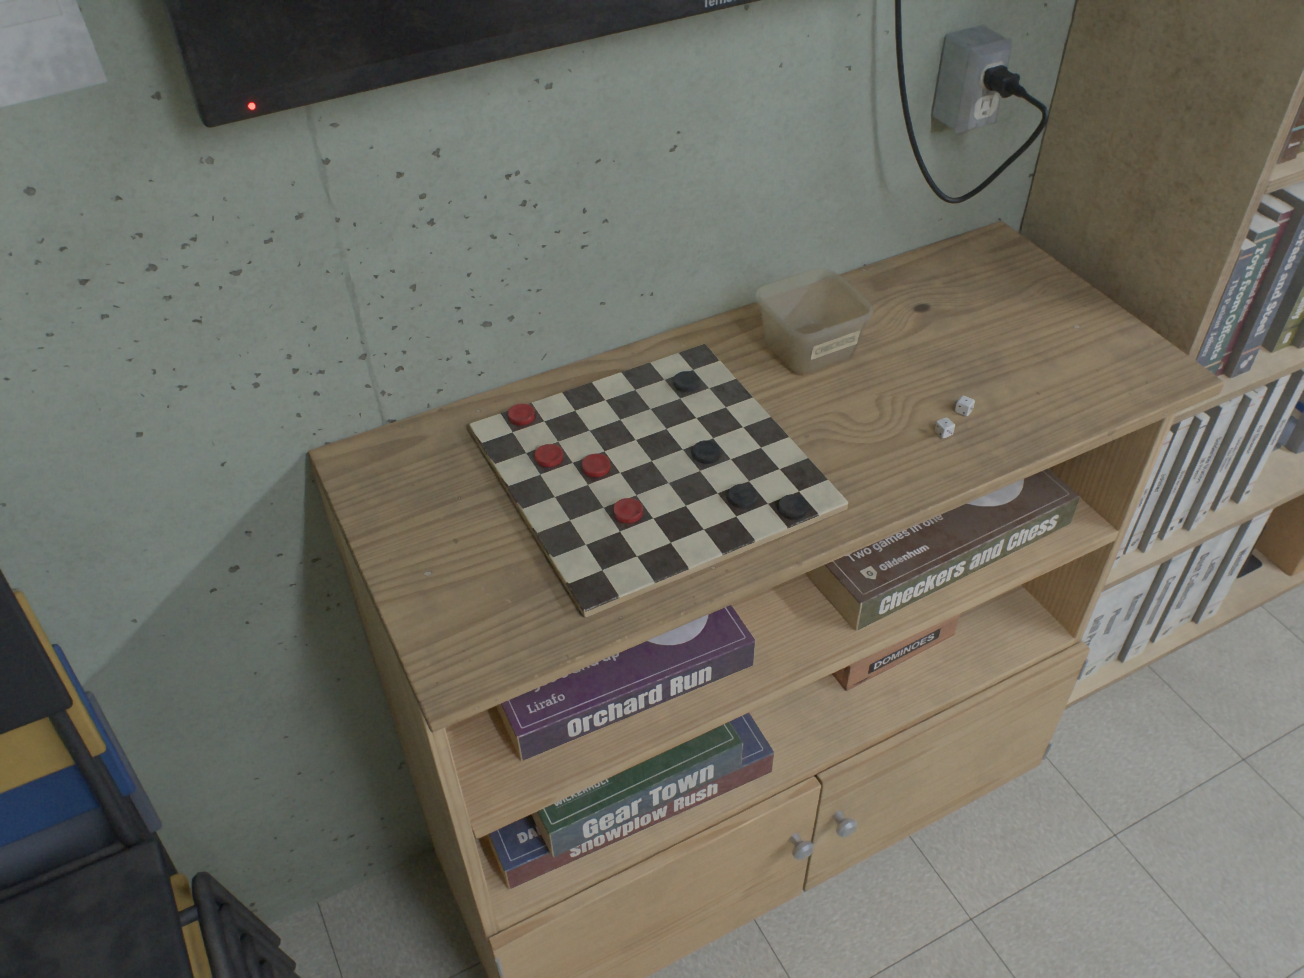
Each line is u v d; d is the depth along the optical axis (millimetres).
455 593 1083
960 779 1756
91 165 937
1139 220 1378
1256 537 1946
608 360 1332
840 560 1398
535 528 1126
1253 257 1355
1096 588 1587
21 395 1035
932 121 1364
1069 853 1861
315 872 1759
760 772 1501
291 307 1111
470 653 1032
